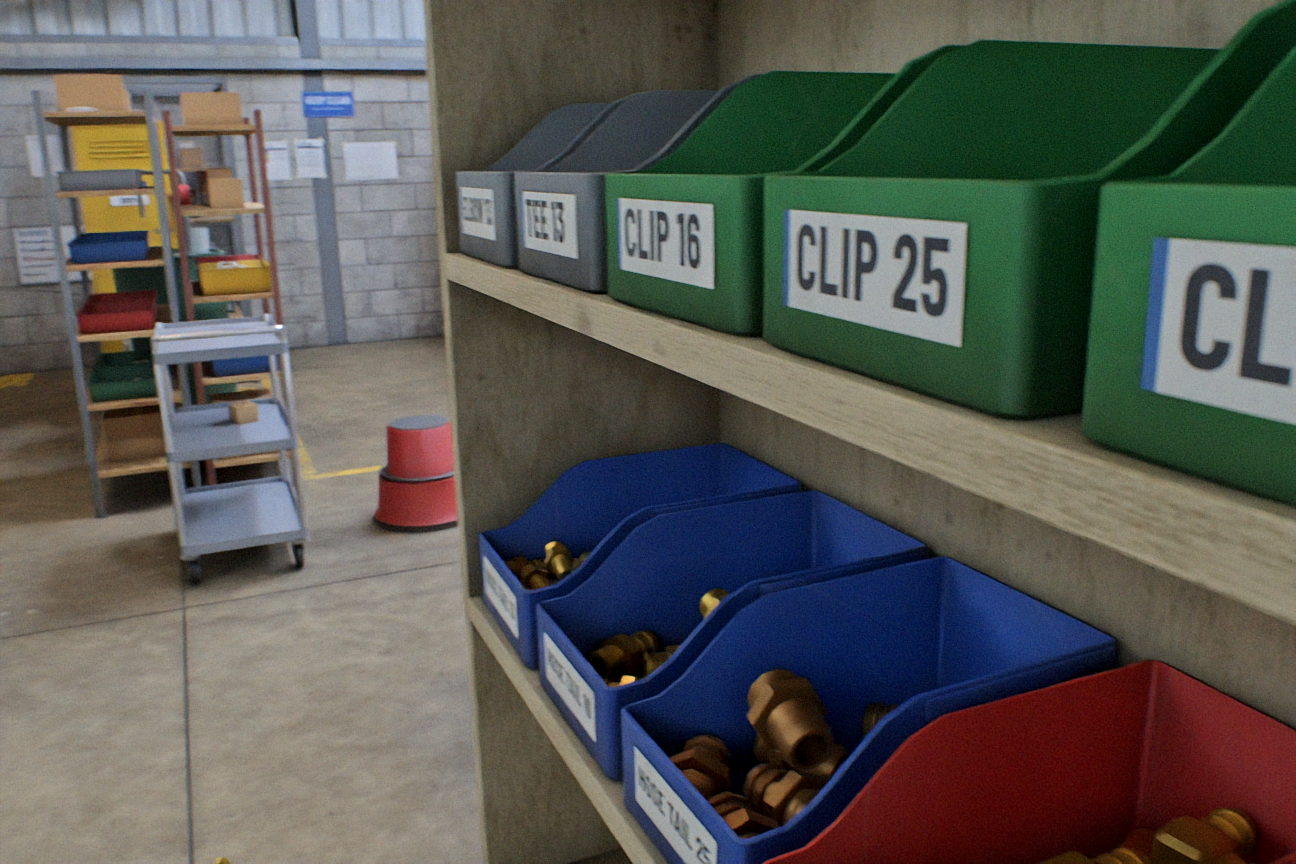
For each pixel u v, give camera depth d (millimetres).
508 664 714
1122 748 476
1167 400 207
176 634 3451
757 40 736
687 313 405
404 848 2350
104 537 4374
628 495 822
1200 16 420
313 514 4613
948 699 449
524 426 795
